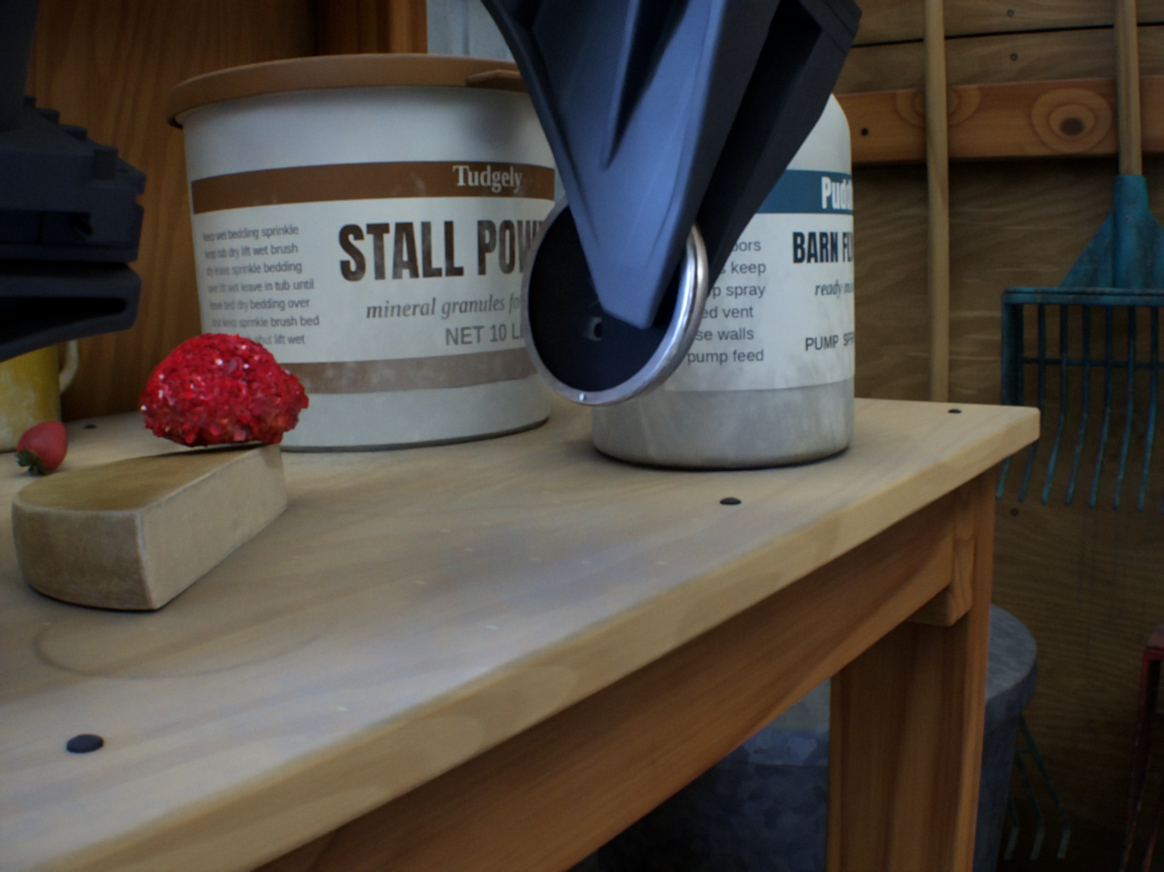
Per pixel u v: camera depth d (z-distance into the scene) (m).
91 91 0.707
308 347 0.548
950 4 1.372
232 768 0.204
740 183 0.258
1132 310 1.236
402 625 0.290
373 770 0.225
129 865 0.177
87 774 0.199
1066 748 1.414
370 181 0.533
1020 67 1.334
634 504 0.425
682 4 0.243
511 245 0.580
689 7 0.242
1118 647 1.360
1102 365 1.276
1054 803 1.339
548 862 0.309
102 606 0.301
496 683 0.256
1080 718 1.399
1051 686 1.417
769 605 0.410
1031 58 1.324
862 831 0.682
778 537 0.371
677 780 0.365
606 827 0.332
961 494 0.590
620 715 0.335
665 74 0.244
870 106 1.396
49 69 0.679
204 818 0.190
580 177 0.254
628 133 0.248
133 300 0.208
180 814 0.187
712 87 0.228
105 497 0.317
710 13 0.222
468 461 0.526
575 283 0.270
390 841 0.258
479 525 0.399
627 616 0.299
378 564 0.350
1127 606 1.348
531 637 0.279
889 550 0.507
